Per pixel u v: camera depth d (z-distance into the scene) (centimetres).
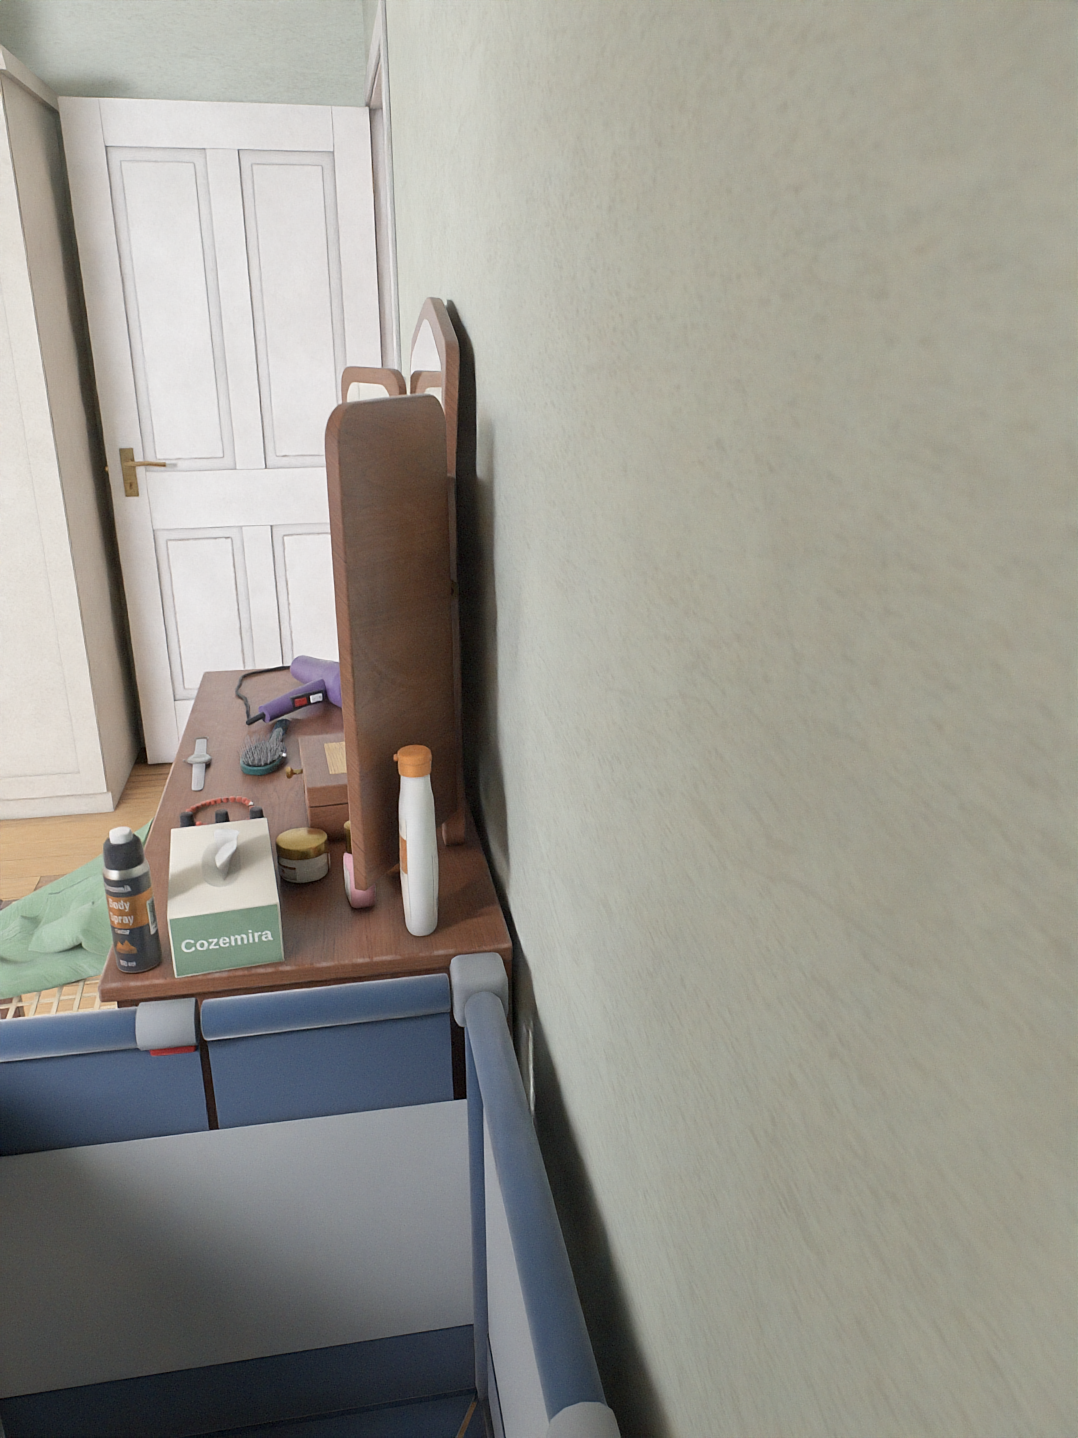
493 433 123.0
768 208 44.5
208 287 328.5
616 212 66.9
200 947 119.2
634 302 64.4
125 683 369.7
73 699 320.8
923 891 35.9
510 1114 98.7
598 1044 88.4
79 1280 124.3
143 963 120.2
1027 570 29.3
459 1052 131.3
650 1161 74.1
